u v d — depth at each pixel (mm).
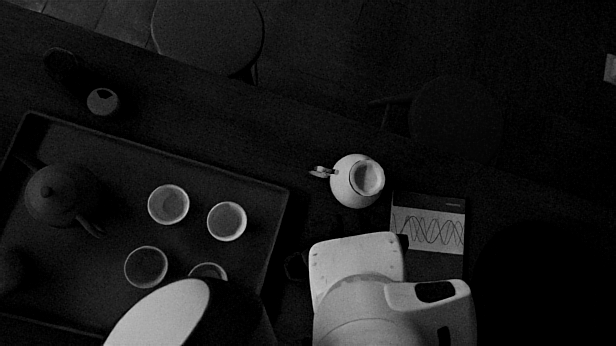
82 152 631
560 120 1702
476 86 1128
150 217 636
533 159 1648
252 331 198
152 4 1439
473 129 1108
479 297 705
